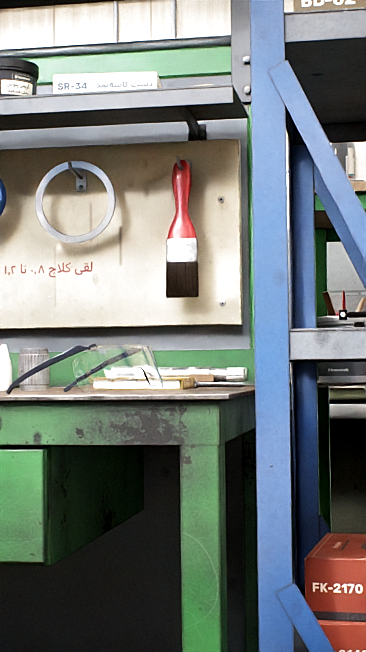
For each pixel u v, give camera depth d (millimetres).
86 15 4471
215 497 1208
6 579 1899
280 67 1222
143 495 1759
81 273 1860
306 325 1775
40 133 1918
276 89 1223
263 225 1220
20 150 1886
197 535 1210
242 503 1835
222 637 1204
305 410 1770
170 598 1850
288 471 1206
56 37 4489
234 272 1816
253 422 1543
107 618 1867
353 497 4098
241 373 1703
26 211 1880
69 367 1877
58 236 1825
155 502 1860
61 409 1241
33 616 1888
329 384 1982
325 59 1407
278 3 1226
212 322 1819
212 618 1204
